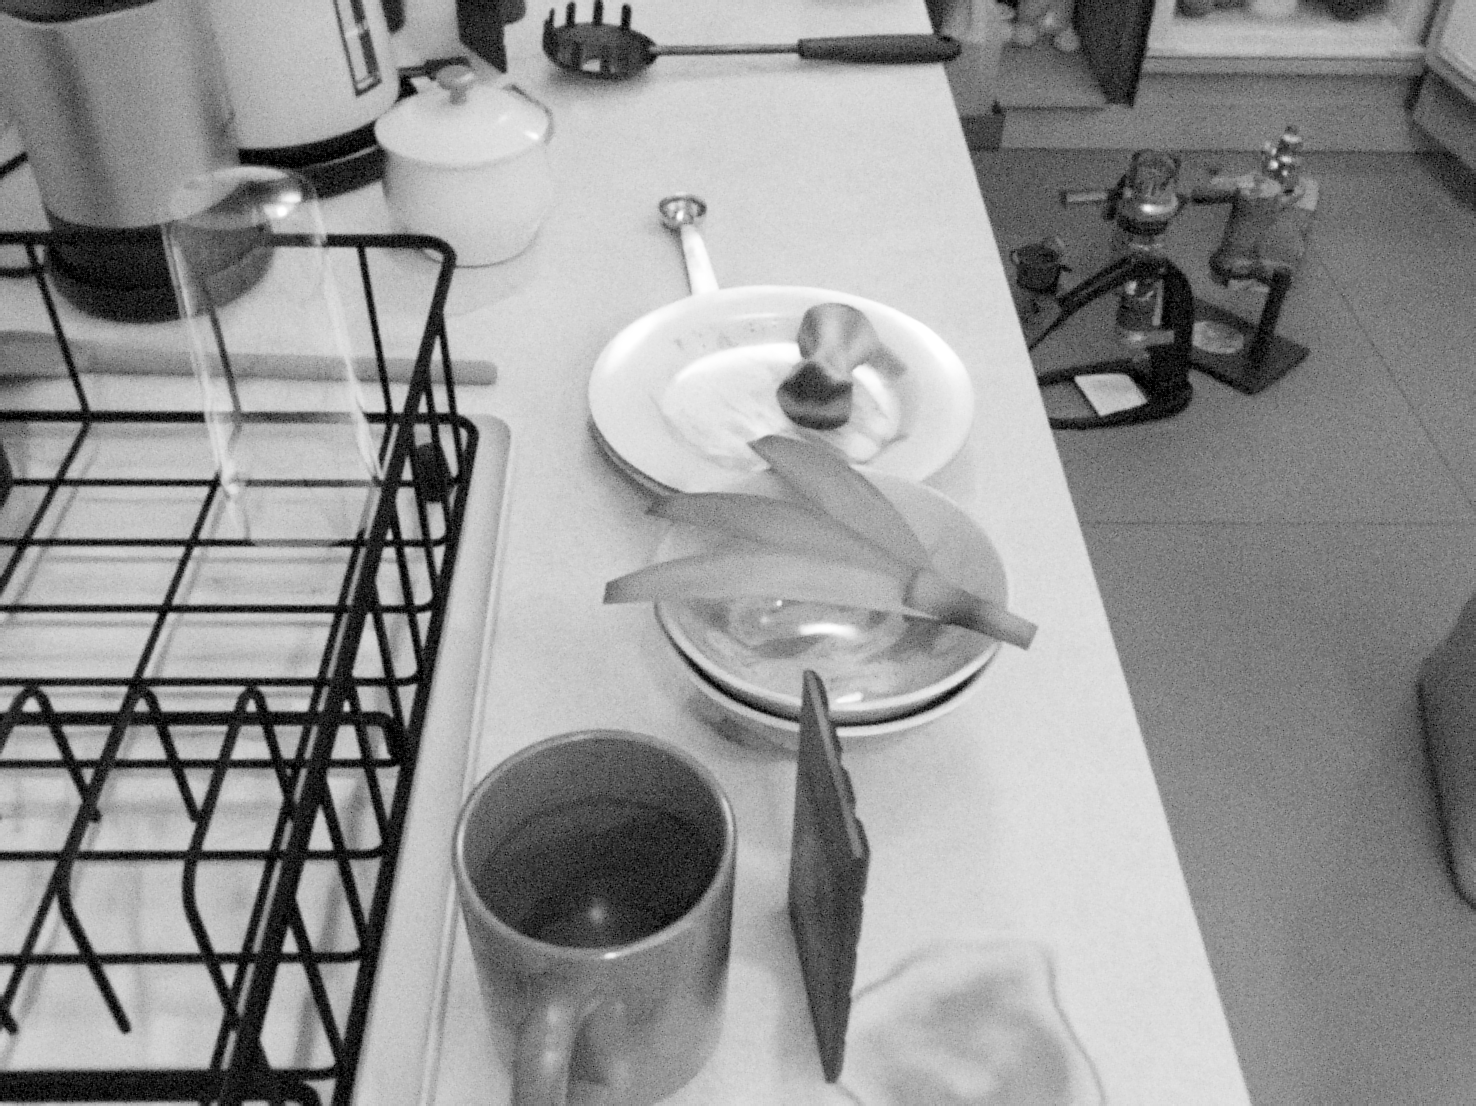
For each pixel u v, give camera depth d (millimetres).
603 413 690
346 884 430
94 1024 471
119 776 548
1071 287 2594
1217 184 2901
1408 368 2420
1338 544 2079
